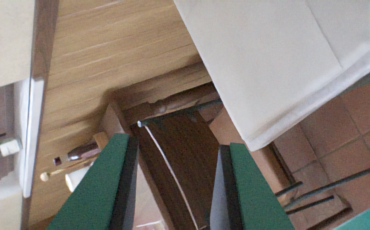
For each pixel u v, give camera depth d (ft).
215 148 4.801
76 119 6.618
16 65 4.437
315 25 1.753
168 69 6.499
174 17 5.085
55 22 3.934
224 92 2.434
